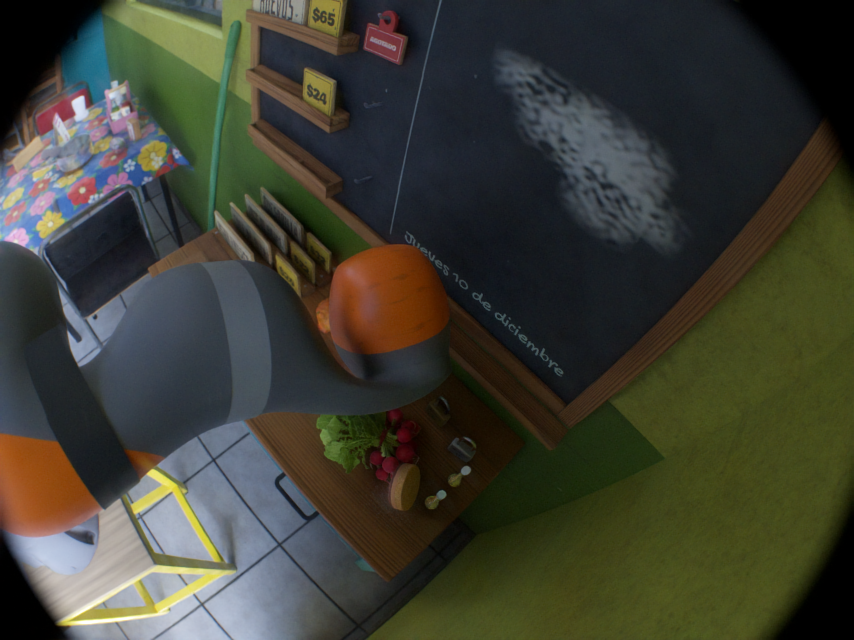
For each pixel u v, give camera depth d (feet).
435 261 2.146
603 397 1.755
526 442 2.628
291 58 1.953
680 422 1.610
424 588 3.947
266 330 0.946
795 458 0.791
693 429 1.567
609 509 1.917
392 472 2.196
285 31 1.649
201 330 0.828
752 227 0.892
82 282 3.718
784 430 0.942
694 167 0.966
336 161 2.251
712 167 0.919
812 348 0.952
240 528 4.171
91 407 0.618
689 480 1.375
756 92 0.670
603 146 1.159
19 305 0.540
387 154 1.924
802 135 0.626
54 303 0.670
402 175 1.941
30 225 2.930
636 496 1.745
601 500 2.133
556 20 0.970
